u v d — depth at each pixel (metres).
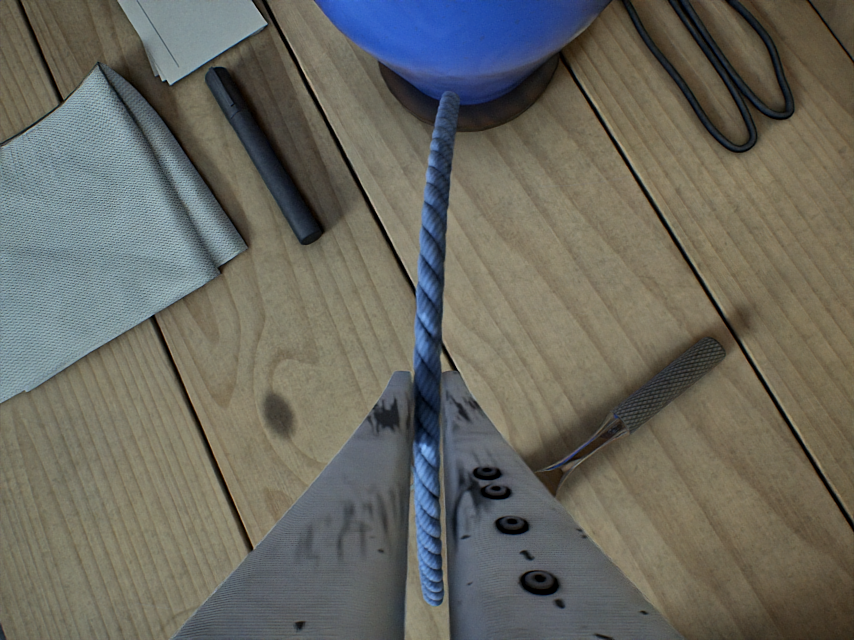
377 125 0.418
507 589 0.059
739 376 0.372
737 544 0.357
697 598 0.353
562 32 0.282
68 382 0.403
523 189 0.402
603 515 0.365
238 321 0.402
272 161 0.404
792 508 0.358
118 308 0.402
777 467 0.362
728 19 0.412
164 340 0.408
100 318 0.402
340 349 0.393
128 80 0.438
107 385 0.401
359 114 0.420
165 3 0.442
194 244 0.406
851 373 0.368
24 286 0.409
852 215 0.384
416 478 0.127
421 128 0.415
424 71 0.300
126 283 0.405
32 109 0.440
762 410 0.368
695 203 0.392
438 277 0.123
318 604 0.057
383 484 0.081
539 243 0.395
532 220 0.398
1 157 0.429
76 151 0.424
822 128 0.394
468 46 0.274
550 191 0.401
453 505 0.079
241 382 0.395
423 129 0.415
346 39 0.430
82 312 0.403
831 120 0.395
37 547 0.386
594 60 0.414
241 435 0.389
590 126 0.406
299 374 0.393
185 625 0.056
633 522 0.363
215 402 0.394
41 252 0.413
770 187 0.390
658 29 0.414
